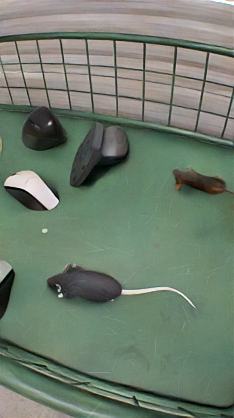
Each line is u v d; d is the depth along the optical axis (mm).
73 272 320
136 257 367
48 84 753
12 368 107
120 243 381
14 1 530
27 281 349
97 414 93
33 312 324
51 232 394
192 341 296
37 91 794
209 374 269
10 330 308
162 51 571
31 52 677
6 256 372
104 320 317
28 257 371
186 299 329
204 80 400
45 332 308
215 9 430
